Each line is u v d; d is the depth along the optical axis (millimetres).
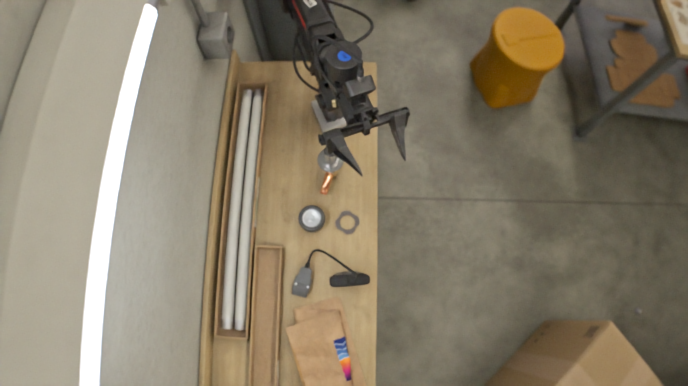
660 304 1755
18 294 259
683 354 1682
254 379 865
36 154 287
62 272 274
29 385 246
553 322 1647
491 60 1810
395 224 1876
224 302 886
